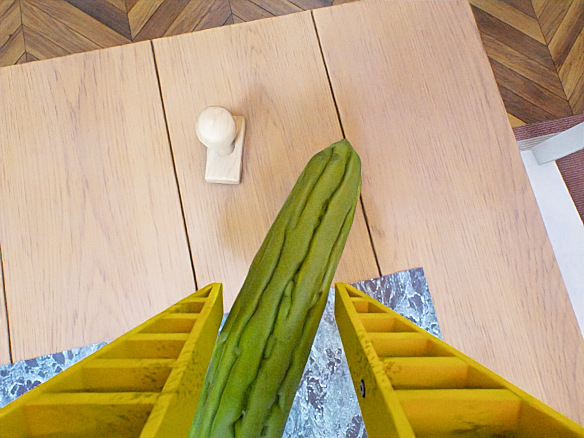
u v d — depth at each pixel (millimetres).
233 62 354
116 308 313
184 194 331
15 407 79
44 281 315
